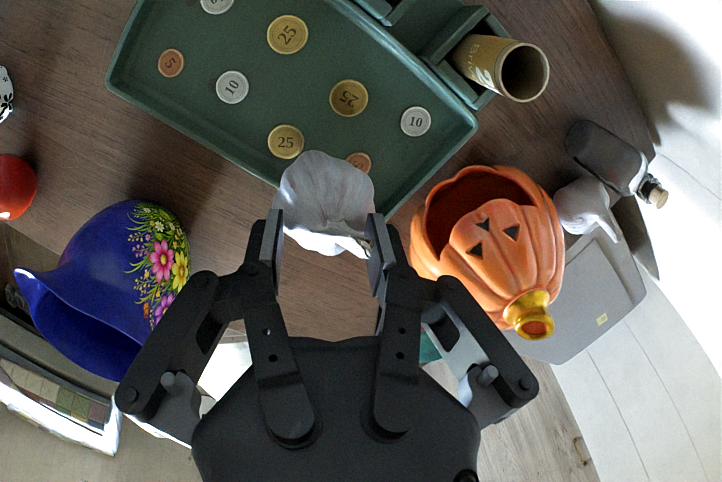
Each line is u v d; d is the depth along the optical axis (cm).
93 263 12.9
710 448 39.6
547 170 24.1
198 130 17.0
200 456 5.9
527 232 16.4
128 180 19.3
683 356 63.4
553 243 16.5
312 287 29.2
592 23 15.7
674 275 52.3
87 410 118.3
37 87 12.4
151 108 14.8
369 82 17.8
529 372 9.1
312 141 19.9
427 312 12.2
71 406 111.8
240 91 16.7
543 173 24.3
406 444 7.1
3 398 95.8
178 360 8.0
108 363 16.3
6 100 10.9
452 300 11.3
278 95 17.5
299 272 27.8
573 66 18.1
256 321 8.7
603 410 80.9
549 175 24.5
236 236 24.3
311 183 14.4
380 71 17.4
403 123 19.7
